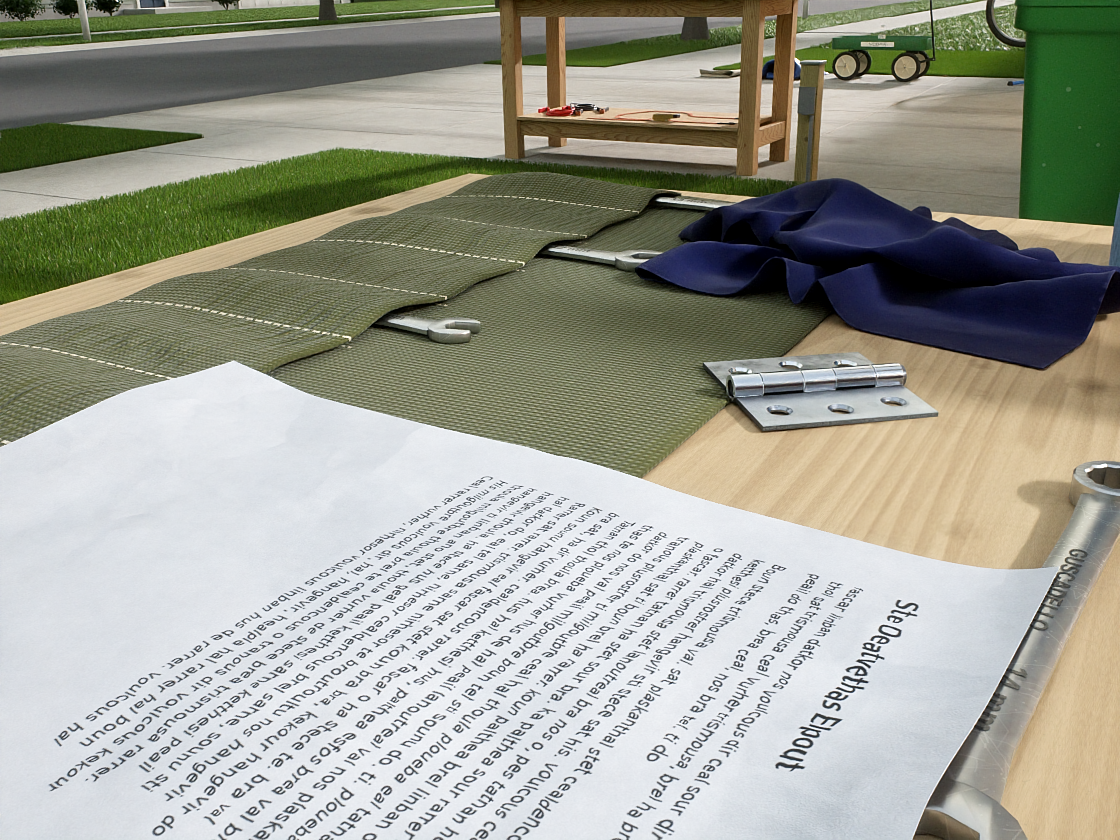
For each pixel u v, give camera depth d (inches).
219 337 17.99
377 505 12.50
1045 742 8.64
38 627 10.27
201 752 8.58
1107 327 18.31
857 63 398.04
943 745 8.10
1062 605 10.04
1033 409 15.04
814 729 8.78
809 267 19.93
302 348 17.43
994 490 12.77
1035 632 9.65
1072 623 9.82
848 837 7.38
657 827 7.84
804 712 9.01
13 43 715.67
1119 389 15.67
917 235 20.41
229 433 14.43
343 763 8.48
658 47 572.91
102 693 9.32
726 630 10.14
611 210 26.76
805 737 8.68
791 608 10.47
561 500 12.48
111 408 14.66
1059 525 11.95
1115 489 11.95
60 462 13.50
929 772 7.76
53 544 11.78
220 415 14.88
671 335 18.13
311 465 13.62
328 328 18.30
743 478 13.19
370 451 13.98
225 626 10.20
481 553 11.38
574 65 482.20
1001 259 18.47
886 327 18.37
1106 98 87.63
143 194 214.19
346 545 11.61
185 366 16.75
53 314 20.21
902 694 9.10
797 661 9.67
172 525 12.18
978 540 11.67
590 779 8.32
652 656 9.78
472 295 20.69
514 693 9.32
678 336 18.07
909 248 19.14
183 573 11.16
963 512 12.27
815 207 21.55
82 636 10.11
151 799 8.16
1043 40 88.27
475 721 8.97
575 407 15.24
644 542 11.70
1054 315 17.95
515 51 241.30
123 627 10.23
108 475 13.28
